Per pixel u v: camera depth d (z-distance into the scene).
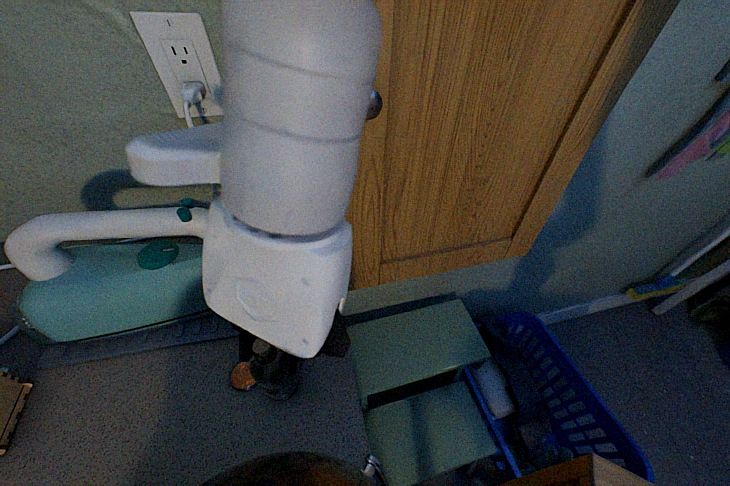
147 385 0.333
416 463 0.822
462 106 0.362
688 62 0.579
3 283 0.421
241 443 0.298
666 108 0.647
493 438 1.078
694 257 1.168
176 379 0.338
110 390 0.329
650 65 0.560
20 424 0.308
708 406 1.191
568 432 1.042
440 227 0.510
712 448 1.095
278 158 0.135
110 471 0.282
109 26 0.338
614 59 0.364
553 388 1.082
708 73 0.611
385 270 0.541
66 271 0.335
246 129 0.132
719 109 0.694
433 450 0.844
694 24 0.527
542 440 1.047
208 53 0.370
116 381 0.335
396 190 0.427
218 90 0.400
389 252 0.521
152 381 0.336
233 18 0.113
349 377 0.345
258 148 0.134
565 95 0.390
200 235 0.326
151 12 0.335
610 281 1.269
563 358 1.033
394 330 0.829
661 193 0.882
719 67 0.608
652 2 0.329
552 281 1.116
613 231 0.969
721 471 1.051
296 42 0.111
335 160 0.147
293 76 0.117
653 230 1.037
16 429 0.305
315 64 0.116
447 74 0.330
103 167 0.436
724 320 1.461
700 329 1.422
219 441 0.299
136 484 0.276
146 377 0.339
